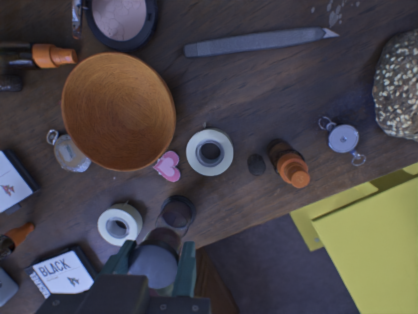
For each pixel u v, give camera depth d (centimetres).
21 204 35.3
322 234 39.4
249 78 27.2
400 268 39.7
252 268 124.1
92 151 26.9
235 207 31.9
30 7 27.4
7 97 30.8
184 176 31.4
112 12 25.2
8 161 31.5
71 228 35.6
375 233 38.4
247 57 26.6
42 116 31.0
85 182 33.1
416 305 41.4
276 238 117.7
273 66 26.5
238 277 126.6
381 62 24.1
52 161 32.7
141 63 22.8
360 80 26.1
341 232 39.0
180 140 30.0
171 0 25.7
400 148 27.6
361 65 25.6
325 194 30.1
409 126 24.2
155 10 25.0
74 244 36.4
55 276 36.3
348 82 26.2
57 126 31.2
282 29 25.4
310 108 27.4
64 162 31.1
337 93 26.7
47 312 15.1
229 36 26.1
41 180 33.8
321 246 115.0
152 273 22.6
